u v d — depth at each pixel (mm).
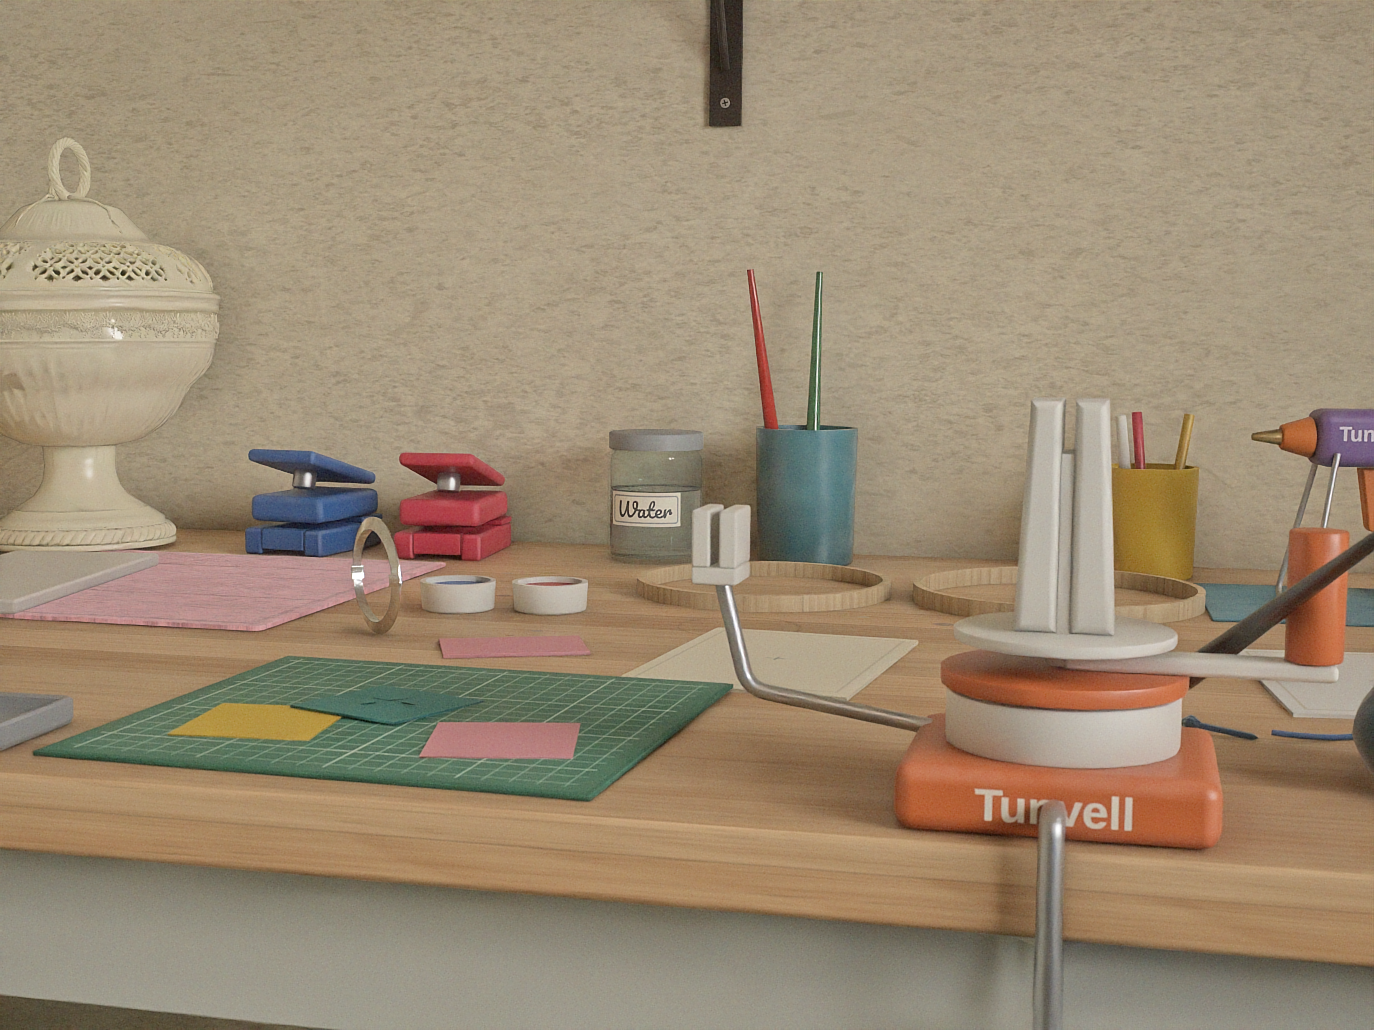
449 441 1344
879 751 690
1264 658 592
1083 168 1217
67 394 1209
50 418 1219
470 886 613
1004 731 580
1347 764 675
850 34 1246
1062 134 1219
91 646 897
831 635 932
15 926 703
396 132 1331
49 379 1198
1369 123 1172
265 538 1246
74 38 1385
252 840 630
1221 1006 596
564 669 847
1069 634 594
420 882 617
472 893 656
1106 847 565
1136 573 1113
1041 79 1218
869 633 951
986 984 614
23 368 1192
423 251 1334
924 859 574
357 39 1331
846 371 1269
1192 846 561
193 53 1363
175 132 1372
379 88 1330
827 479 1191
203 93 1364
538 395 1324
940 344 1251
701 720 741
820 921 626
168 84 1370
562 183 1304
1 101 1405
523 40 1301
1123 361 1223
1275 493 1208
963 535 1260
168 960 689
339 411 1363
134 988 693
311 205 1352
